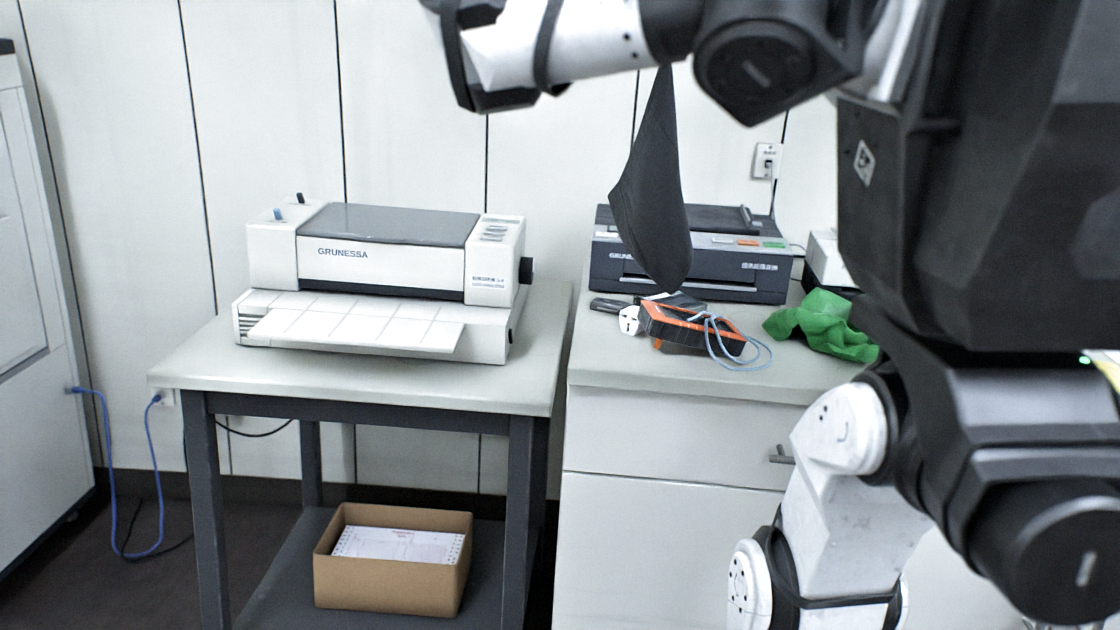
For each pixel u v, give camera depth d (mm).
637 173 1201
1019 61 588
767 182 1827
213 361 1367
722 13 627
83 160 1914
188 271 1994
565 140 1822
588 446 1349
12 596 1903
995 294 642
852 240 796
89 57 1832
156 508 2188
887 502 938
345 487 2177
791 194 1833
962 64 649
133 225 1961
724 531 1388
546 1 724
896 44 665
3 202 1737
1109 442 710
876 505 938
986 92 621
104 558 2016
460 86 817
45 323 1882
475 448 2118
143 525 2126
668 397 1307
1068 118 563
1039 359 748
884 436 808
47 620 1842
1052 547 660
